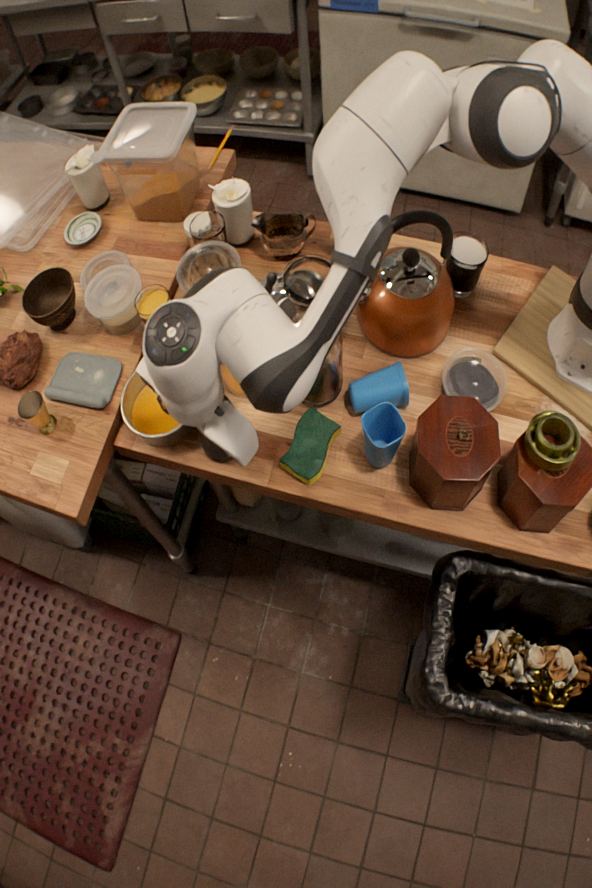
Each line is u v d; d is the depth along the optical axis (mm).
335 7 1740
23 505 1392
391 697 1577
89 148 1137
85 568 1826
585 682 1007
